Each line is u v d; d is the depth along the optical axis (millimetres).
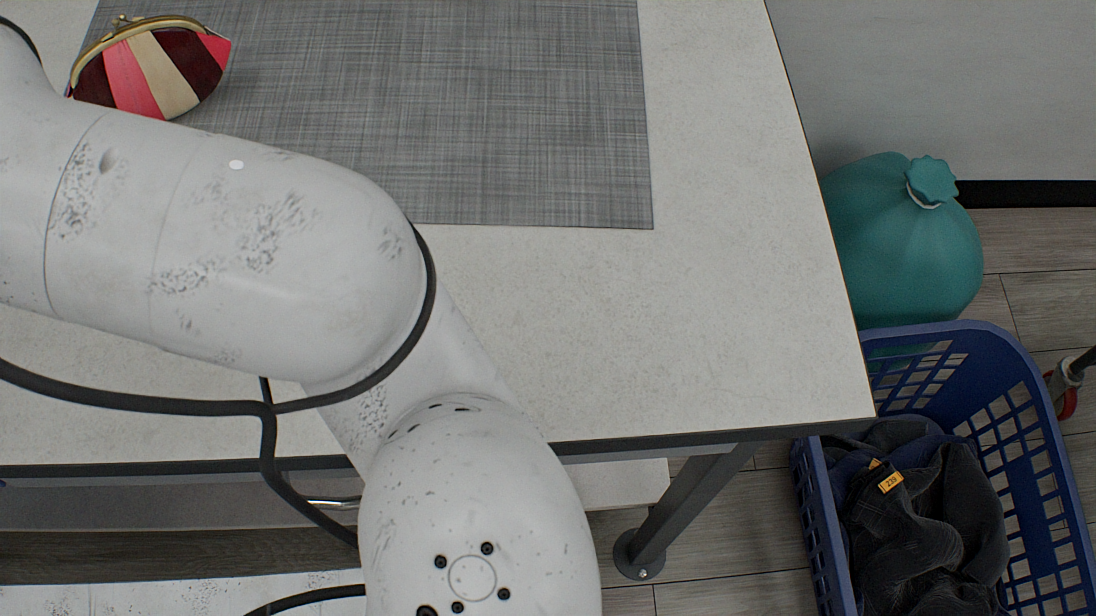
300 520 1193
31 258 281
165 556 1398
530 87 750
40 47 770
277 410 330
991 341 1324
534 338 650
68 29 780
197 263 282
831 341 655
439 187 702
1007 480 1358
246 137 721
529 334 651
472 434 303
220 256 282
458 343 410
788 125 744
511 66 760
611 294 668
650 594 1399
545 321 656
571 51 769
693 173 718
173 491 1204
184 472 621
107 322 298
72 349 635
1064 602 1205
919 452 1385
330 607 652
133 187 281
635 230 693
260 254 284
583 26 783
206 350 302
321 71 753
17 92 293
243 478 751
